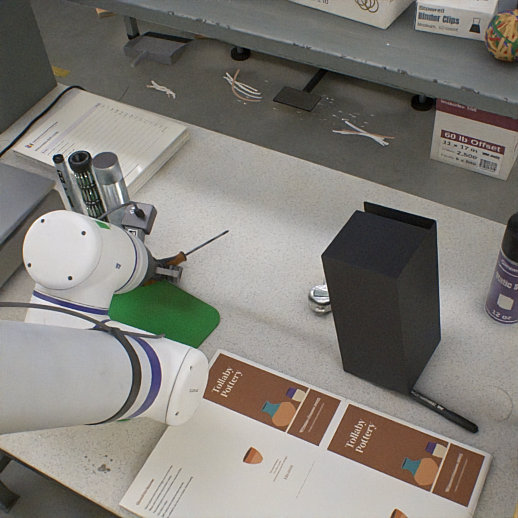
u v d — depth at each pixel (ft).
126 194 3.935
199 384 2.968
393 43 2.917
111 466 3.348
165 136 4.707
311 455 3.297
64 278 2.839
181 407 2.850
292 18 3.072
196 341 3.764
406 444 3.309
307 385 3.534
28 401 1.890
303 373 3.626
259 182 4.528
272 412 3.447
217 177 4.576
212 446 3.348
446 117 8.394
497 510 3.130
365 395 3.529
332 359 3.671
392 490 3.171
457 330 3.748
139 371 2.491
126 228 3.580
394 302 2.989
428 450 3.285
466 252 4.084
